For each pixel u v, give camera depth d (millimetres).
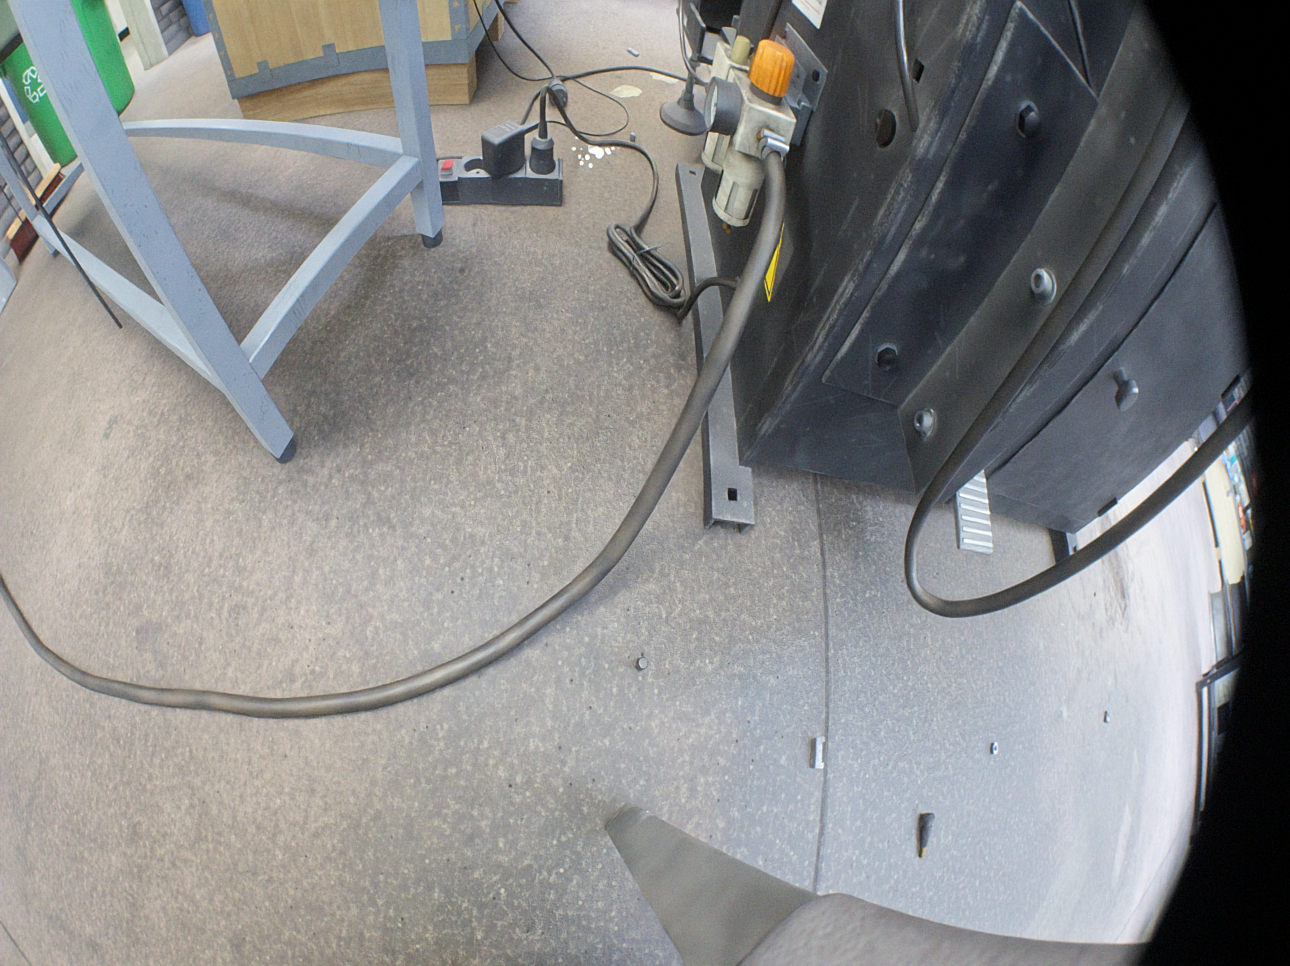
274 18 632
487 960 307
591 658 415
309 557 457
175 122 680
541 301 580
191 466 502
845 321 275
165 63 1402
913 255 204
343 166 734
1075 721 283
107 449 519
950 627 391
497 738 389
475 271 604
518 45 944
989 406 189
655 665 409
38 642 388
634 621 426
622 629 424
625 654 415
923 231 189
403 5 353
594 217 647
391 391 532
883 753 349
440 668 399
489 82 848
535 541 460
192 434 521
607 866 340
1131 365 130
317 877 333
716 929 124
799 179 319
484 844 352
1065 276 115
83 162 176
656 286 561
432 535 464
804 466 432
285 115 829
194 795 353
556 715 396
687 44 993
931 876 276
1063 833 216
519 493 480
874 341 271
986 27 82
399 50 393
